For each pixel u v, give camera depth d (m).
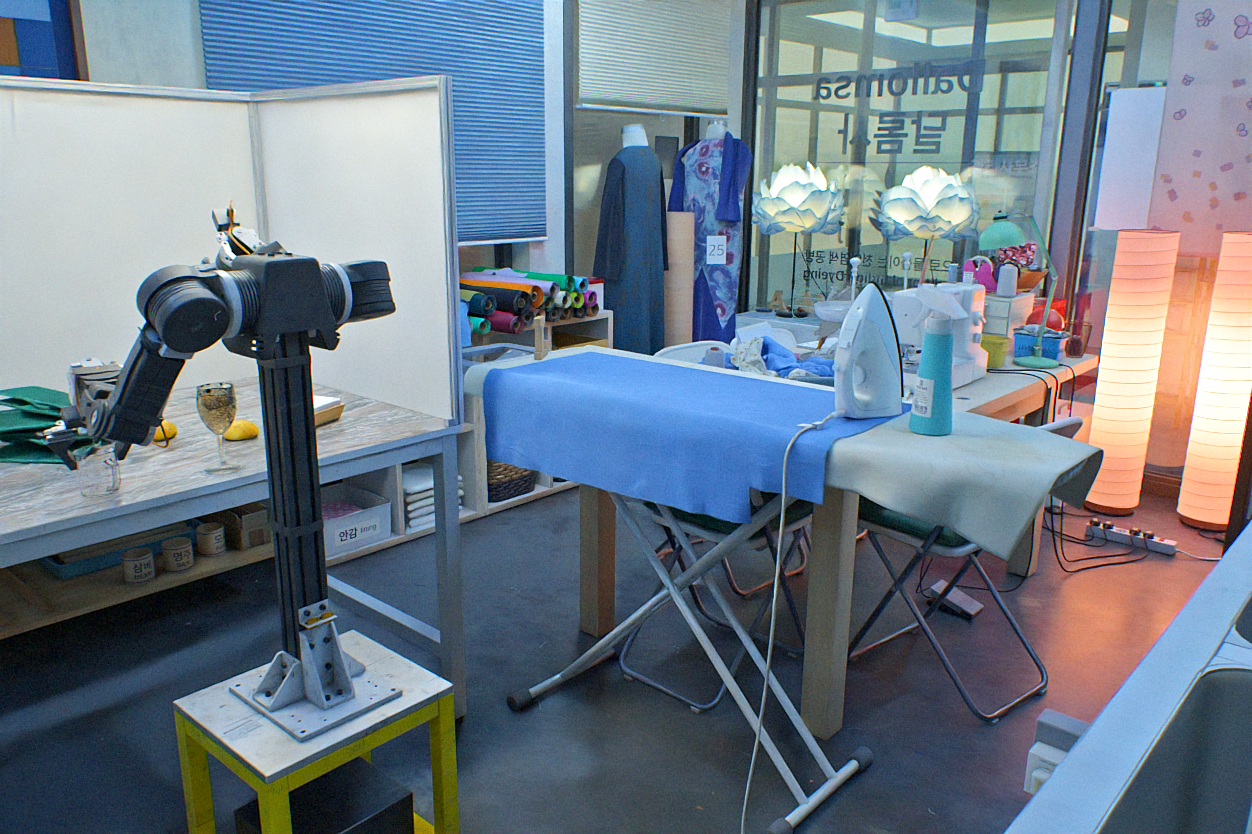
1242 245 3.534
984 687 2.635
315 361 2.640
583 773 2.244
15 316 2.262
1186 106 3.927
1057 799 0.699
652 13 4.620
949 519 1.624
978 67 4.458
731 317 5.045
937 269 4.769
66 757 2.288
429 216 2.193
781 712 2.504
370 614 2.593
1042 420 3.066
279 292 1.465
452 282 2.161
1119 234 3.775
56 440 1.659
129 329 2.462
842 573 2.277
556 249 4.467
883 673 2.704
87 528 1.666
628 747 2.347
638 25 4.557
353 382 2.533
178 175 2.487
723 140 4.916
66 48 2.838
